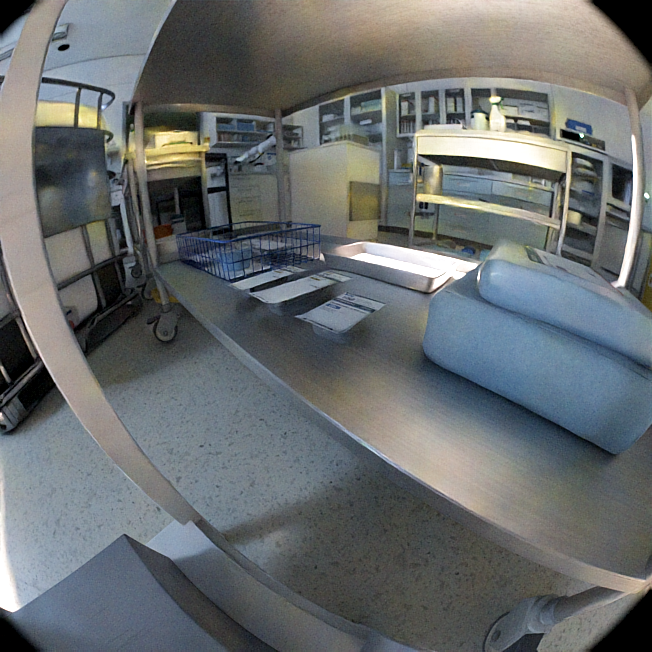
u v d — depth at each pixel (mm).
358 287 497
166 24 181
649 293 911
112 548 116
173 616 80
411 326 353
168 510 203
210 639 70
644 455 79
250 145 3149
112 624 50
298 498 399
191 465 449
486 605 162
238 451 491
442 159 1267
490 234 2306
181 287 539
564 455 135
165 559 164
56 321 102
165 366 753
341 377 262
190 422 555
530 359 174
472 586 204
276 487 419
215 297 472
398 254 669
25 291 80
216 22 223
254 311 409
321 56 413
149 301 1280
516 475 137
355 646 105
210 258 562
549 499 107
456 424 194
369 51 374
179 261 794
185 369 742
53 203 519
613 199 1176
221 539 228
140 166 581
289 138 3528
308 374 267
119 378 684
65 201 574
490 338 202
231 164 3156
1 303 380
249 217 3253
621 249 1358
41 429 432
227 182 2376
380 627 179
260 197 3244
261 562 287
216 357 801
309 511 376
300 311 405
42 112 308
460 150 1002
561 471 123
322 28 287
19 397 513
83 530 250
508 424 183
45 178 446
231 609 141
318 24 272
